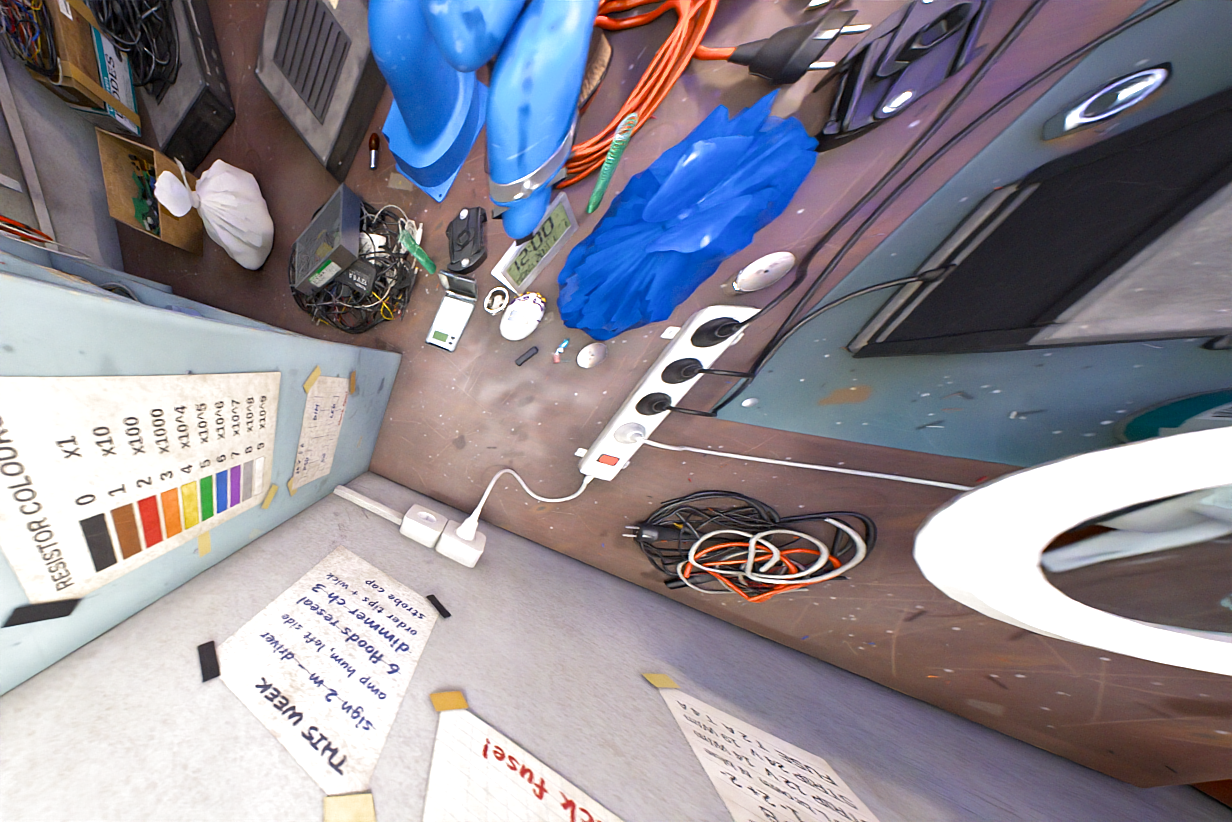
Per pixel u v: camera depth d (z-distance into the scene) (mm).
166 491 333
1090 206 370
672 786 361
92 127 1003
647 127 507
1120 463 278
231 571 467
